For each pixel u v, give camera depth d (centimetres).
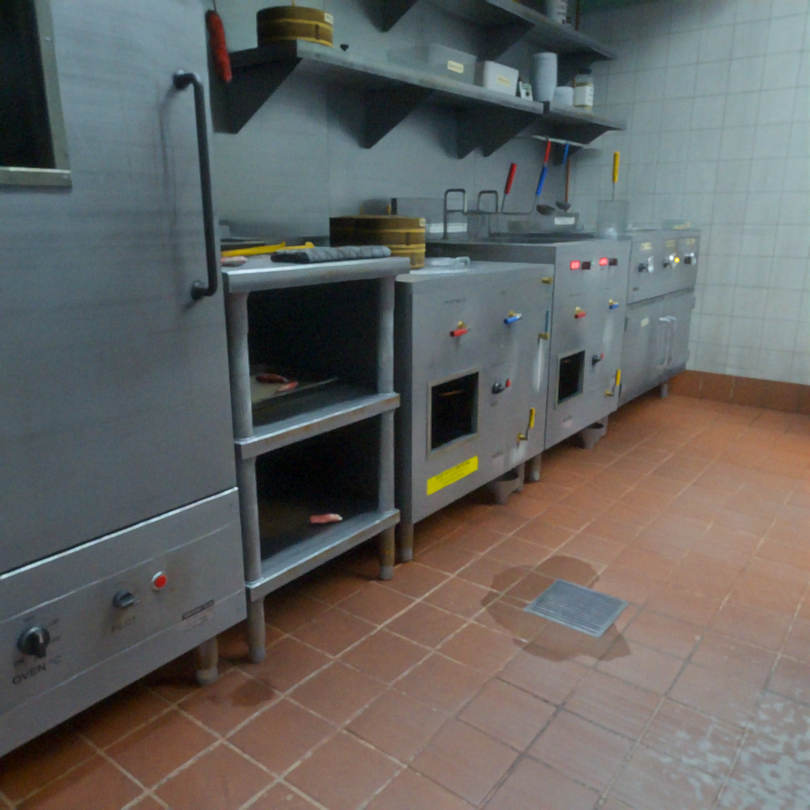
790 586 188.7
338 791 121.5
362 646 162.1
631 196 378.5
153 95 111.0
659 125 362.4
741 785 123.0
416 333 177.2
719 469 274.6
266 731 135.5
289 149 233.0
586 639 164.9
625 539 215.5
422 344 180.1
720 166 349.3
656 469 274.7
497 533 219.4
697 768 126.8
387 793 121.0
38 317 102.5
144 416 119.1
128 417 116.8
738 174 345.3
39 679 111.9
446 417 270.4
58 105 99.6
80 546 114.1
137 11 106.8
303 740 133.2
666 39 351.9
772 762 128.2
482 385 207.8
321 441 204.7
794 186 332.1
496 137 319.2
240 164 218.5
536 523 226.7
